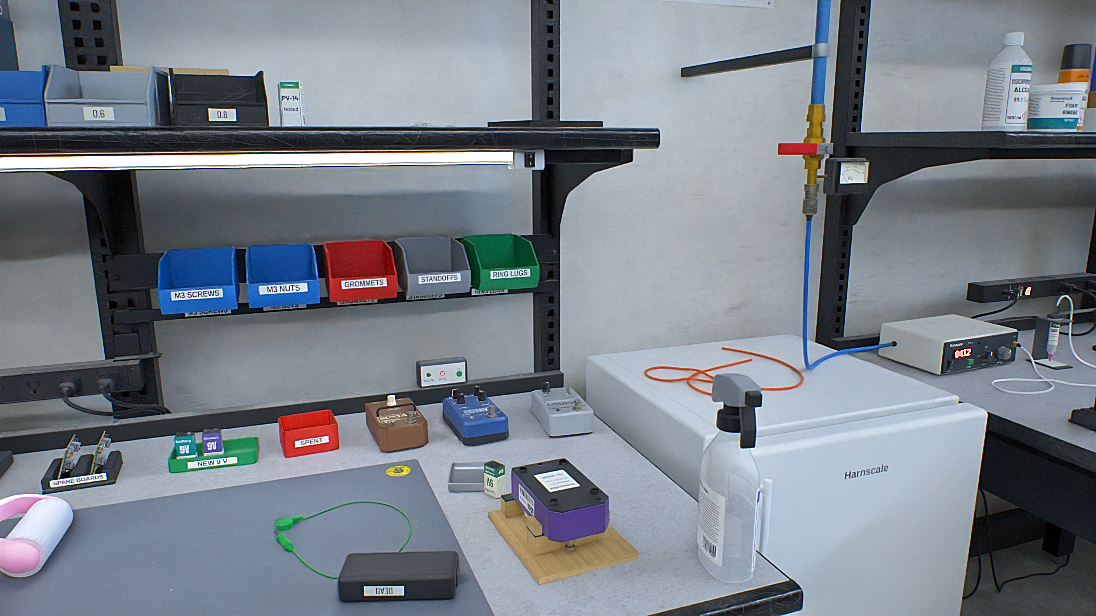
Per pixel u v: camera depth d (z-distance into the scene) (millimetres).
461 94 1467
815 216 1827
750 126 1711
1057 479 1524
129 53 1257
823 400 1305
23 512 918
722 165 1706
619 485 1073
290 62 1347
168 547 904
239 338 1414
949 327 1640
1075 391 1467
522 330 1616
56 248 1277
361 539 924
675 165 1664
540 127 996
